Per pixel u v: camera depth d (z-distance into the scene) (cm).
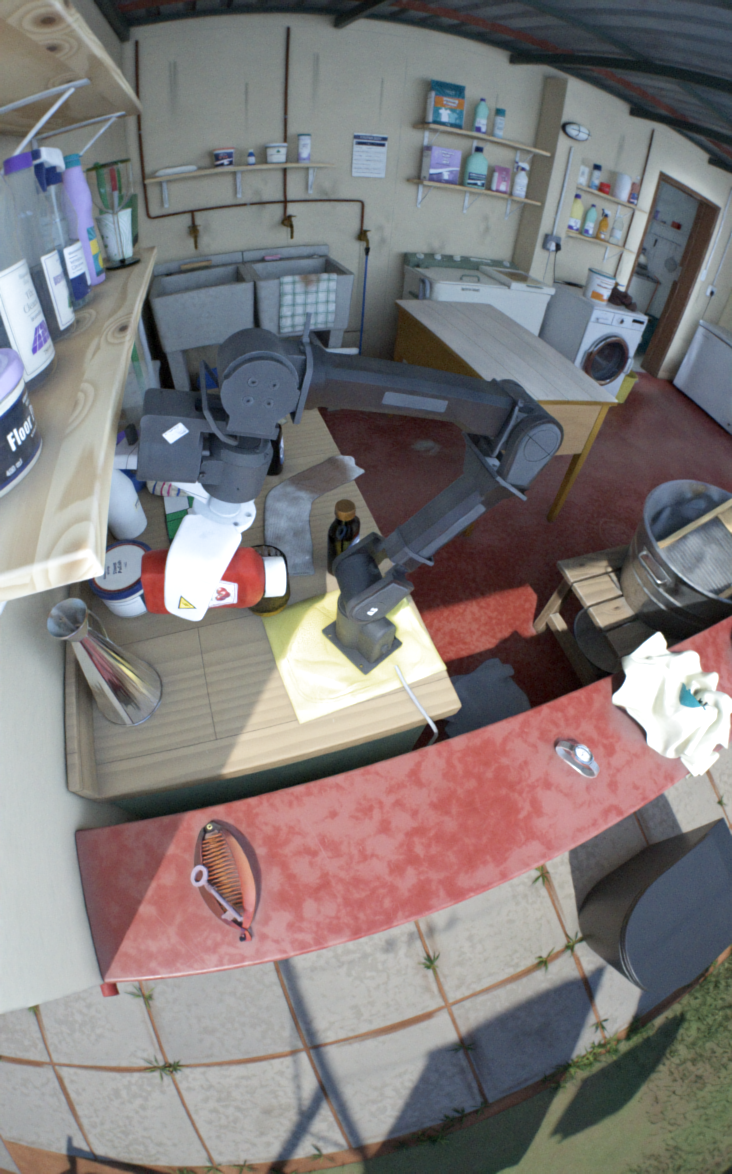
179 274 195.7
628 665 56.4
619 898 91.4
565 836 47.7
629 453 268.1
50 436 28.1
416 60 118.4
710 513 133.2
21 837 33.7
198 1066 81.7
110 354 36.5
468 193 199.4
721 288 278.5
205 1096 74.8
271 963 105.6
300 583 74.7
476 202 205.8
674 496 136.8
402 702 63.3
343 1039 91.9
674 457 274.7
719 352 291.6
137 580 64.5
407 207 203.4
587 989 98.1
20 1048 70.2
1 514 23.2
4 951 22.9
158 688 61.3
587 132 141.6
